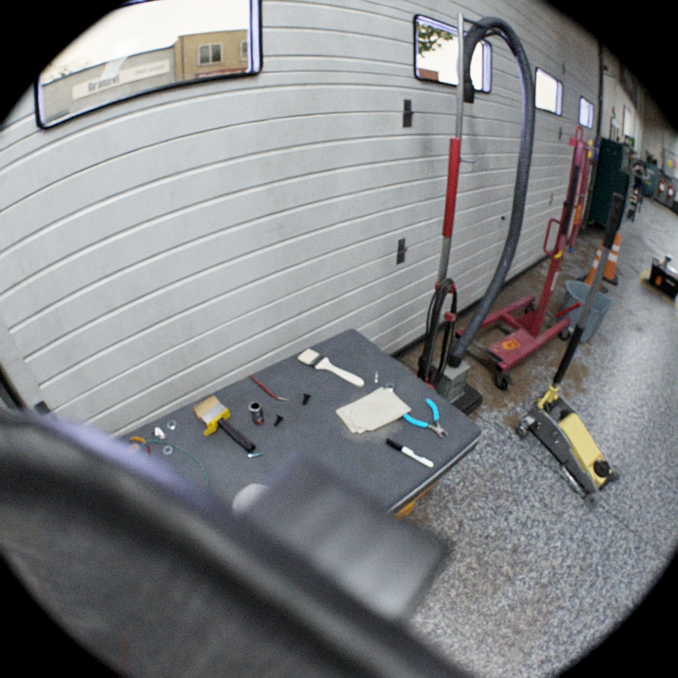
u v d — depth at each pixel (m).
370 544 0.089
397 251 1.510
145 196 0.768
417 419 0.949
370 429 0.914
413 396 1.015
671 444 1.279
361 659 0.070
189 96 0.691
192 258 0.952
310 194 1.099
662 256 3.419
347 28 0.809
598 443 1.393
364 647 0.065
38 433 0.106
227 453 0.868
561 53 1.595
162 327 0.990
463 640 0.821
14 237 0.558
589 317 1.878
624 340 1.997
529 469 1.345
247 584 0.093
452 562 1.071
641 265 3.053
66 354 0.800
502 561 1.043
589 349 1.935
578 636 0.703
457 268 1.921
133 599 0.110
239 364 1.262
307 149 1.001
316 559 0.086
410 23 0.912
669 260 2.413
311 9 0.705
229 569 0.095
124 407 1.012
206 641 0.100
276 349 1.351
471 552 1.093
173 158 0.764
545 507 1.190
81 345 0.825
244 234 1.025
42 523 0.122
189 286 0.989
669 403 1.506
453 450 0.868
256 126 0.859
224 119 0.790
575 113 2.147
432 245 1.662
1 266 0.559
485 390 1.721
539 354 1.915
